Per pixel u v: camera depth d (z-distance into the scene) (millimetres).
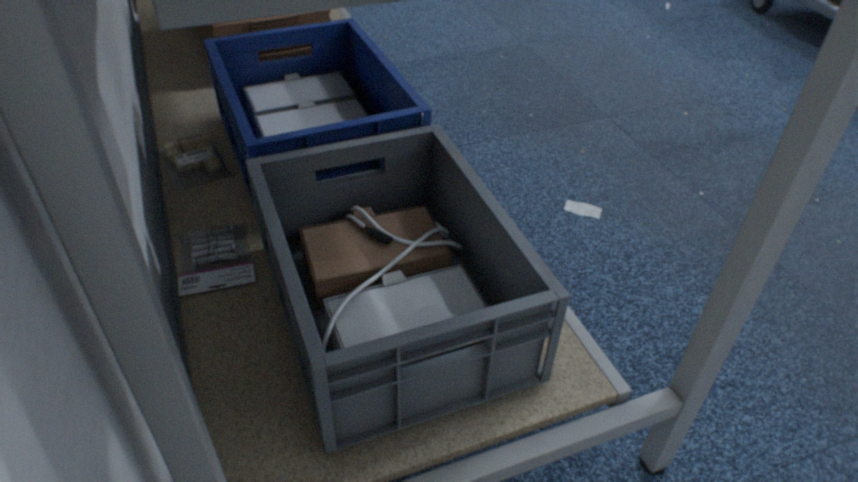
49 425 340
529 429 809
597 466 989
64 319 415
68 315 426
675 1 2453
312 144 1008
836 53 544
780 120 1795
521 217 1443
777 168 628
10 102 311
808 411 1074
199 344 885
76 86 333
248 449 767
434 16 2288
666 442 915
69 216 359
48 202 350
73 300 448
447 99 1839
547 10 2355
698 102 1862
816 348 1177
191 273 983
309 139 1000
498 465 779
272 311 934
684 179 1570
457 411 814
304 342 674
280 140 968
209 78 1463
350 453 766
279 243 790
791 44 2181
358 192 1017
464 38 2154
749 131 1747
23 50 299
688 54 2103
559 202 1488
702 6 2421
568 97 1865
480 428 796
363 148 967
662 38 2193
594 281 1294
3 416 284
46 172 339
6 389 295
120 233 378
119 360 440
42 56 304
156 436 502
